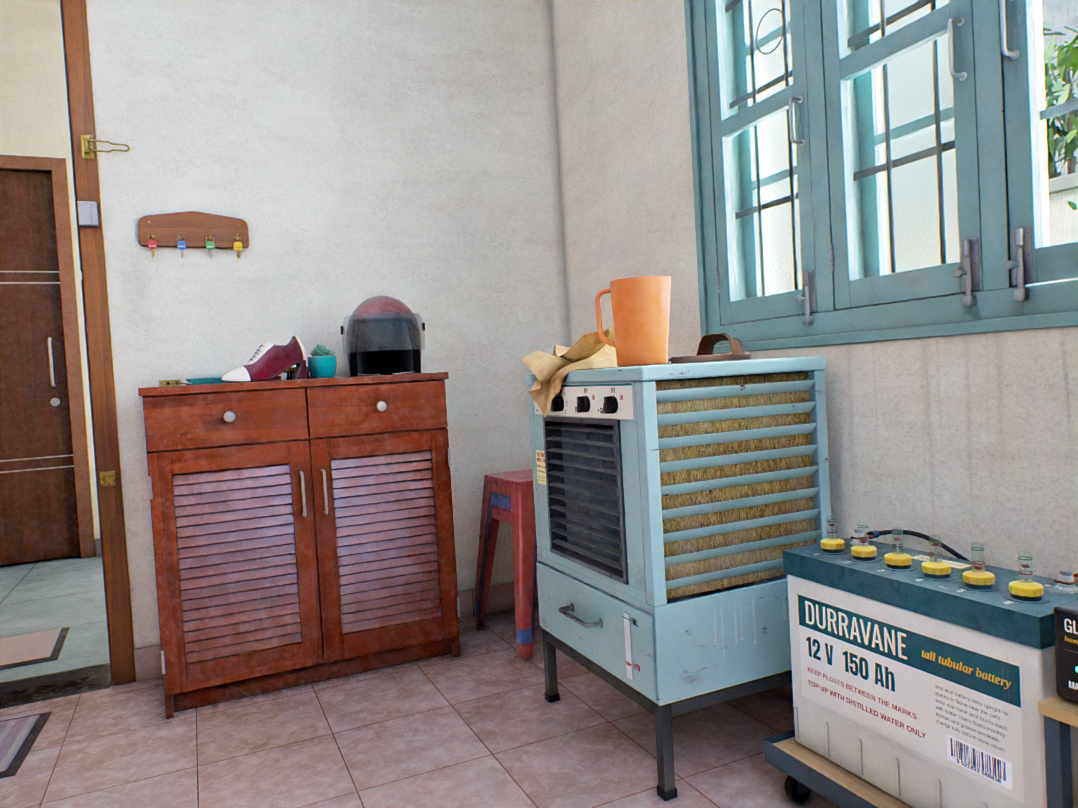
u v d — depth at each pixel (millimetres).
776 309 1907
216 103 2411
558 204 2911
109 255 2290
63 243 4141
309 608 2169
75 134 2247
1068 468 1288
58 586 3579
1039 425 1328
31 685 2336
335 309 2567
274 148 2484
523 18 2847
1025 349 1341
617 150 2527
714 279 2117
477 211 2775
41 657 2559
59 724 2041
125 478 2310
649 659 1518
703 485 1560
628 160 2470
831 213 1727
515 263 2838
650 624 1511
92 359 2268
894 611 1287
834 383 1743
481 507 2787
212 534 2072
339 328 2572
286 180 2499
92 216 2241
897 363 1585
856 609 1362
